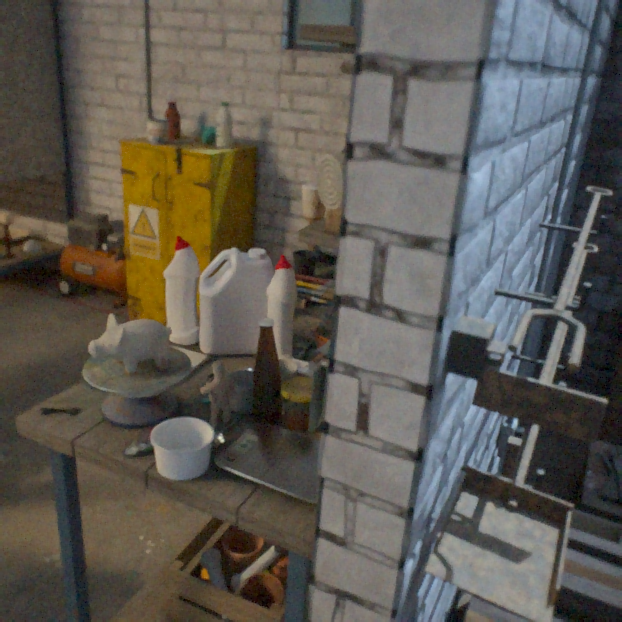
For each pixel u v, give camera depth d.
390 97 0.666
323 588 0.945
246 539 1.785
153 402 1.297
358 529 0.876
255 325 1.542
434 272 0.705
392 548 0.859
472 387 1.058
